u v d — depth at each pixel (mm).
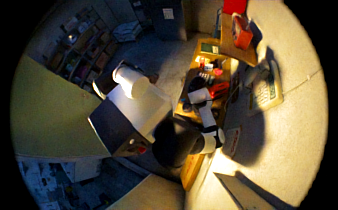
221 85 672
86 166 1310
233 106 664
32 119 293
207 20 1666
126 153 351
